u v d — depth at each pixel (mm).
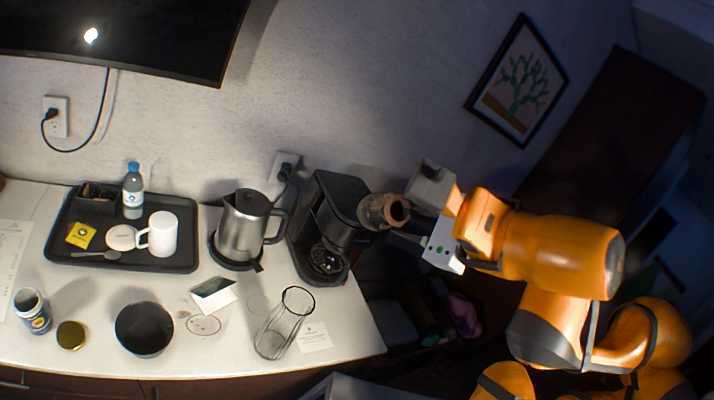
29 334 339
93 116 571
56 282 448
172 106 651
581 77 1046
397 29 700
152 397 562
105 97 556
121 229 630
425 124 973
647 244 2320
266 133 807
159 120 661
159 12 436
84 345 401
